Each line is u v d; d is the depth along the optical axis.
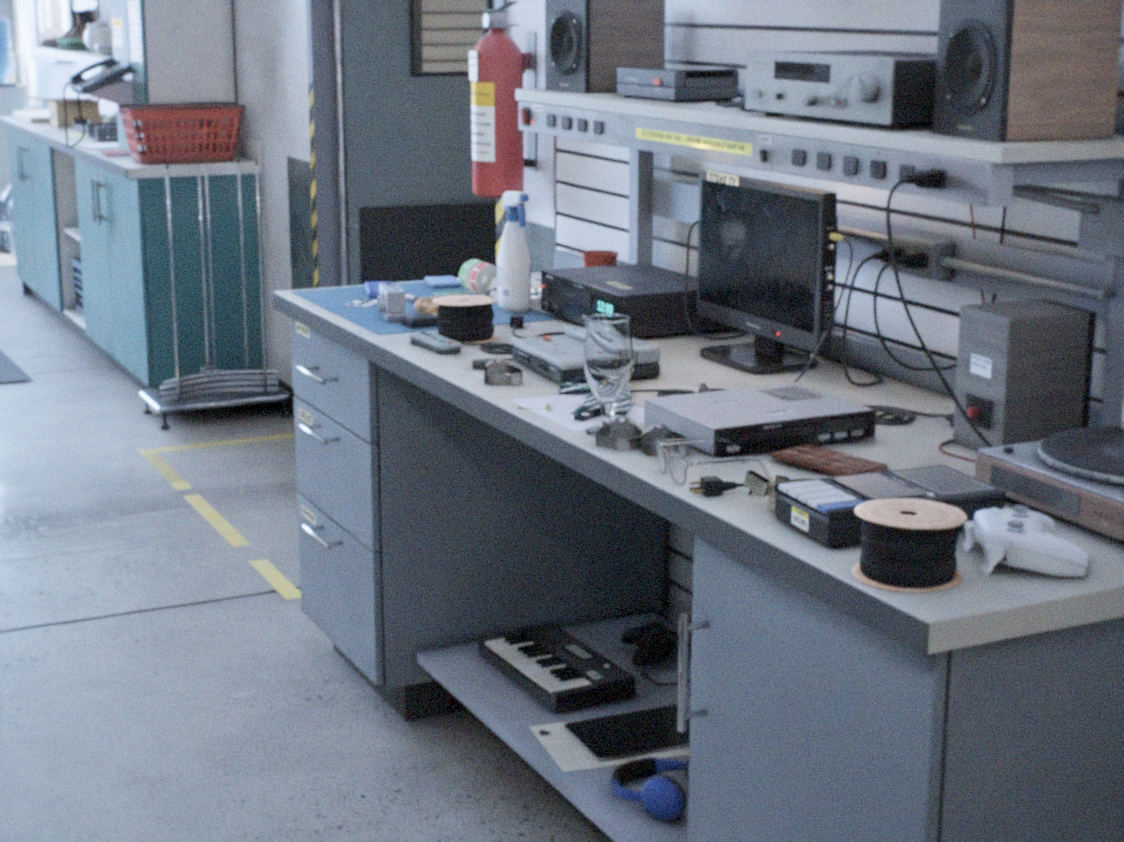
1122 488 2.200
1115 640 2.069
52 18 9.953
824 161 2.708
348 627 3.864
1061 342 2.555
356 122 5.997
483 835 3.290
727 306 3.308
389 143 6.060
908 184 2.532
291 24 6.121
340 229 6.060
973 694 1.990
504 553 3.796
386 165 6.073
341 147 5.990
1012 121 2.416
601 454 2.602
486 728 3.767
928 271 2.922
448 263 6.200
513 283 3.708
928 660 1.970
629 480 2.509
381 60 5.986
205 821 3.343
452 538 3.734
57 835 3.287
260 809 3.393
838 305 2.961
